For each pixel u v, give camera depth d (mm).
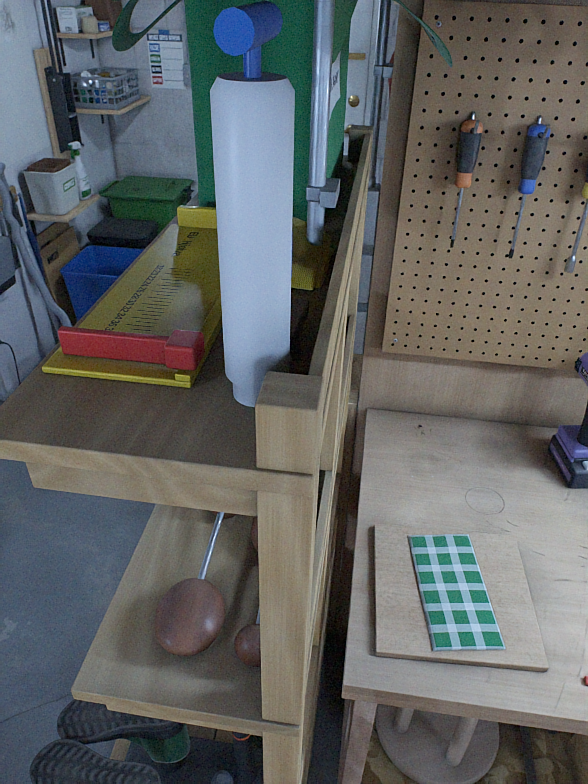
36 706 1653
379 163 3441
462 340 1162
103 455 389
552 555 994
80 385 450
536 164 926
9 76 2564
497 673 824
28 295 2902
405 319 1155
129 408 428
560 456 1151
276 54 634
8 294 2739
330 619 1808
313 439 360
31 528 2176
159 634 615
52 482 431
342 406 932
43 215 2789
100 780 859
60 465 401
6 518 2212
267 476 378
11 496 2304
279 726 569
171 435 404
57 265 3055
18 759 1540
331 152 775
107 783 857
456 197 1008
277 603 461
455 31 871
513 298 1097
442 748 1401
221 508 420
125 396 440
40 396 437
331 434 757
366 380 1282
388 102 3249
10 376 2823
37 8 2710
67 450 392
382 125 3321
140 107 3458
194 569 715
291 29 618
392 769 1391
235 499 412
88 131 3311
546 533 1033
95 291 2991
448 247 1060
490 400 1264
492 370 1221
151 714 621
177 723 944
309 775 1527
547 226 1013
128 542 2135
